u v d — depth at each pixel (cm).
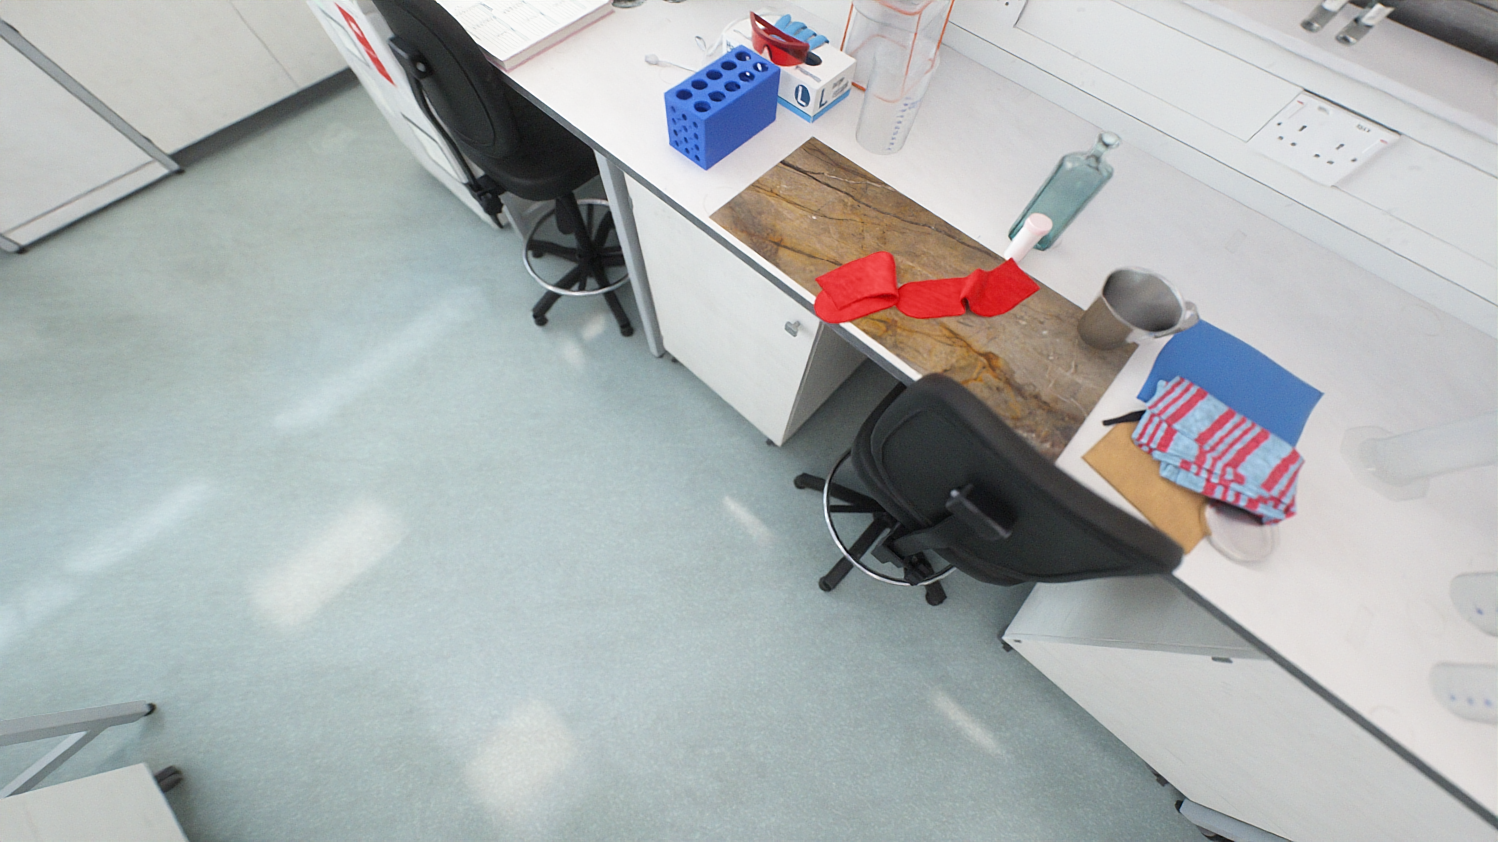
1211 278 80.7
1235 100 79.2
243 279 183.6
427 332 176.8
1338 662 58.6
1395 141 70.9
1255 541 62.8
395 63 134.6
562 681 135.1
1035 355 73.8
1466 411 72.3
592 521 152.2
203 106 193.6
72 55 163.9
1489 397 73.3
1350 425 70.9
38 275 182.0
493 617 140.9
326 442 159.9
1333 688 57.5
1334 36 69.3
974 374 72.3
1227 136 82.7
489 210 126.7
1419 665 58.7
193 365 169.4
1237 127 81.2
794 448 163.2
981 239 82.6
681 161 87.9
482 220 197.5
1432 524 65.5
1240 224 85.5
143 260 185.8
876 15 98.6
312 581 143.4
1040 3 87.7
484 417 164.7
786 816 124.8
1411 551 64.0
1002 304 77.0
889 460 80.7
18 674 132.5
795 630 141.7
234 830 120.8
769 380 122.5
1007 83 98.6
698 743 130.4
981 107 95.6
